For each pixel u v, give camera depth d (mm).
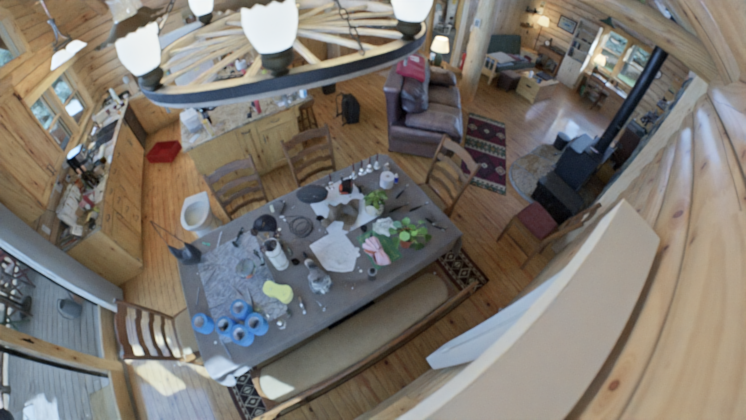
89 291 1693
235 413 1775
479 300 2446
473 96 4452
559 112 4687
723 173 274
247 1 326
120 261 2150
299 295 1685
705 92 796
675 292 267
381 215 2062
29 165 1101
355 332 1805
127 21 352
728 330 109
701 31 421
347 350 1731
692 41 687
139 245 2457
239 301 1534
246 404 1829
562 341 288
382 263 1778
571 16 4601
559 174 3028
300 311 1624
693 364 127
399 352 2172
